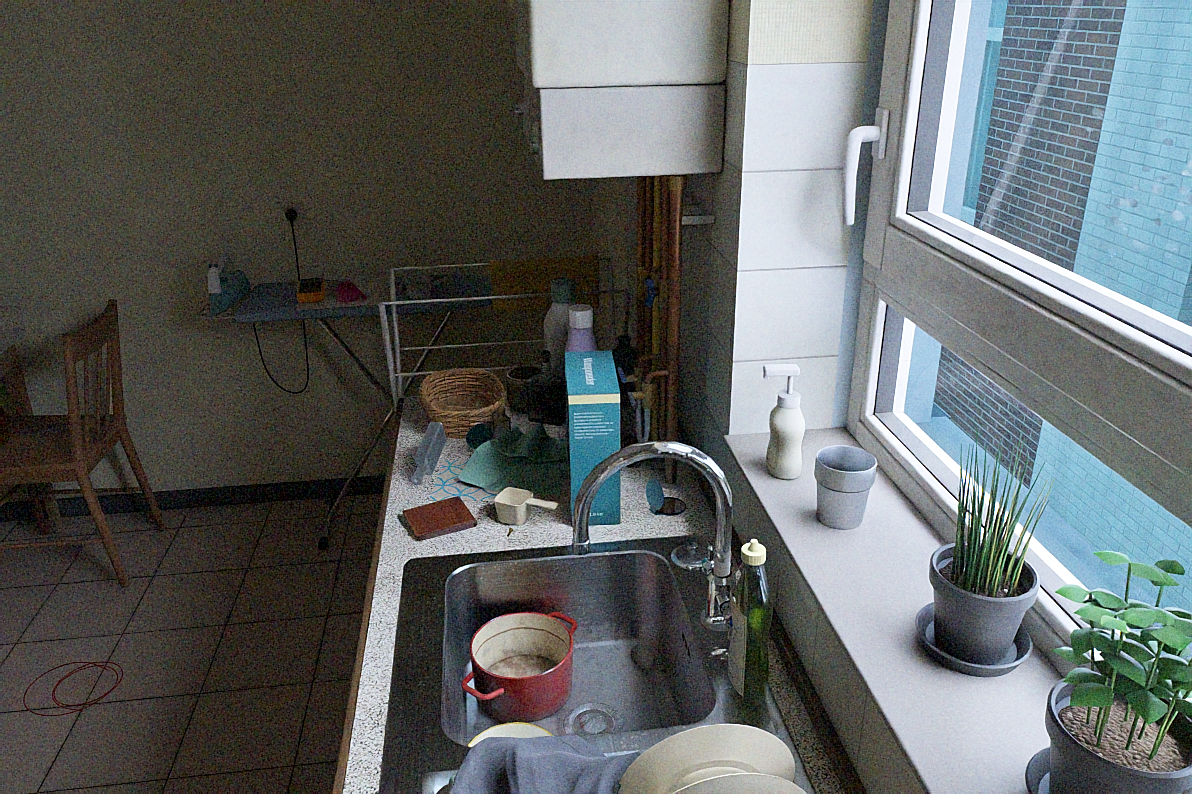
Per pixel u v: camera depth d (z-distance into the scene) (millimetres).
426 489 1708
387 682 1230
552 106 1374
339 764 1101
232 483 3415
